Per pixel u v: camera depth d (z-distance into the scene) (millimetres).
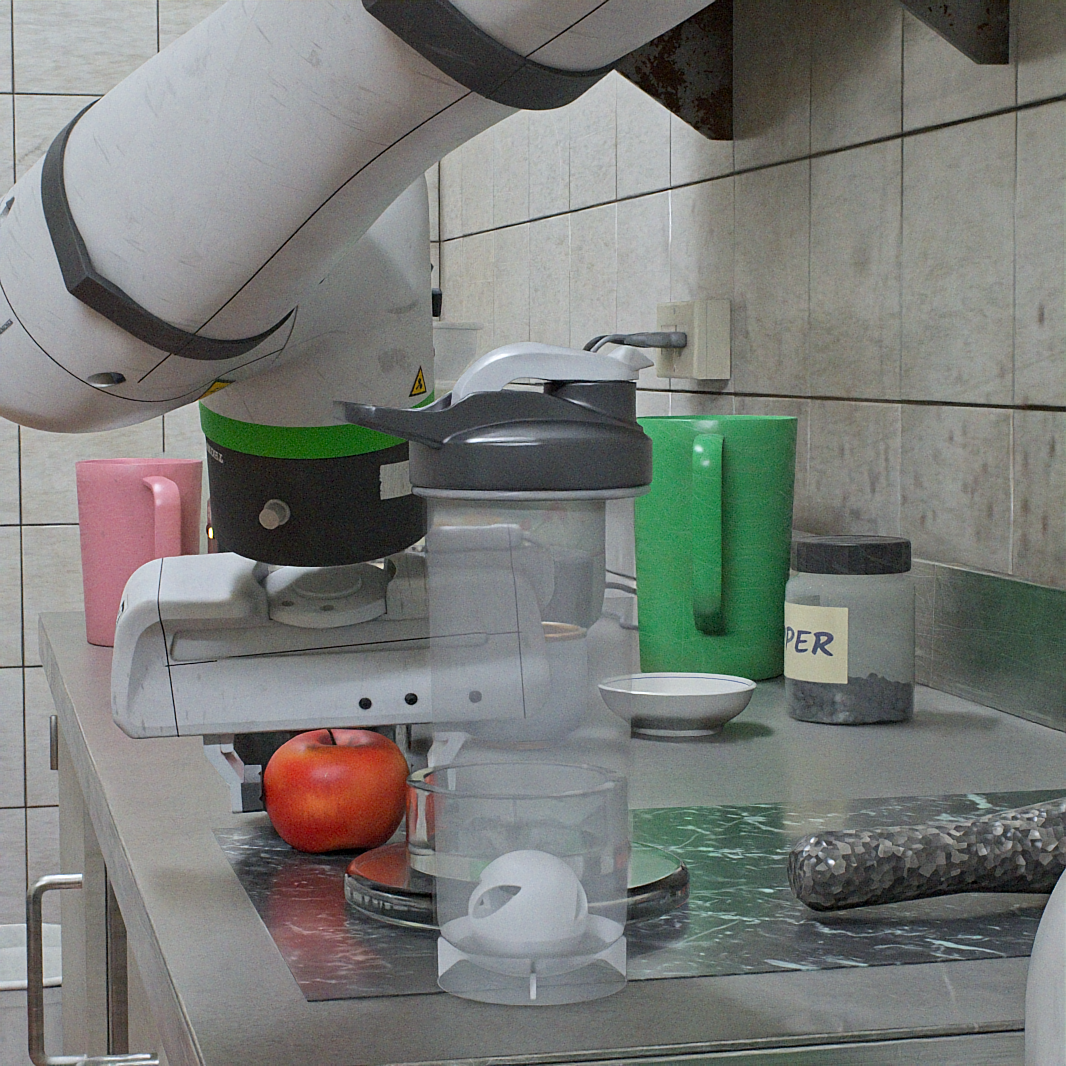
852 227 1929
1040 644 1551
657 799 1298
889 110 1849
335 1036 848
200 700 1110
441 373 2581
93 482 1974
